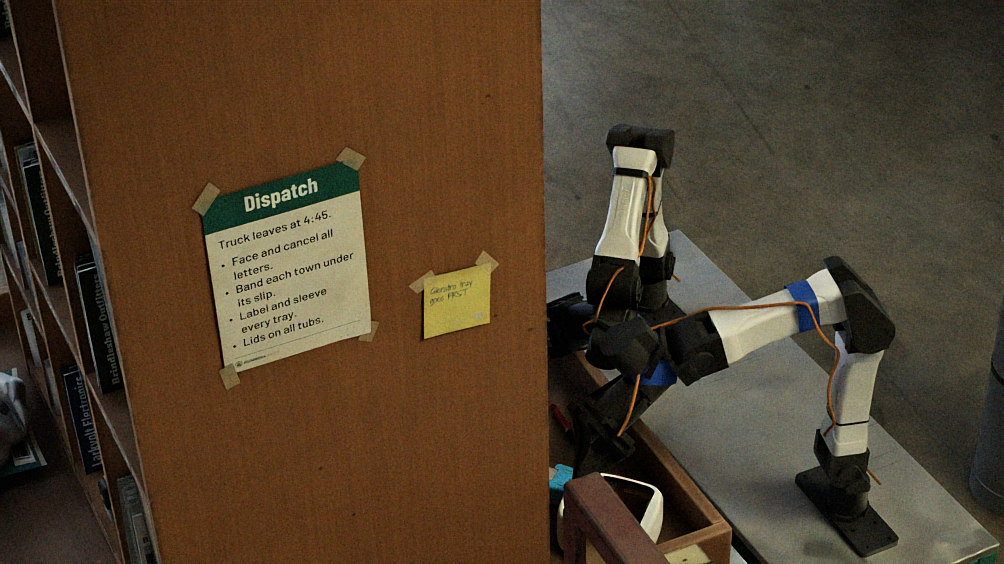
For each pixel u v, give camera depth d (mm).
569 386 3249
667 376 2712
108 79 2032
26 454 3112
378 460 2529
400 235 2323
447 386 2502
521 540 2738
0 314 3439
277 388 2385
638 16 5727
